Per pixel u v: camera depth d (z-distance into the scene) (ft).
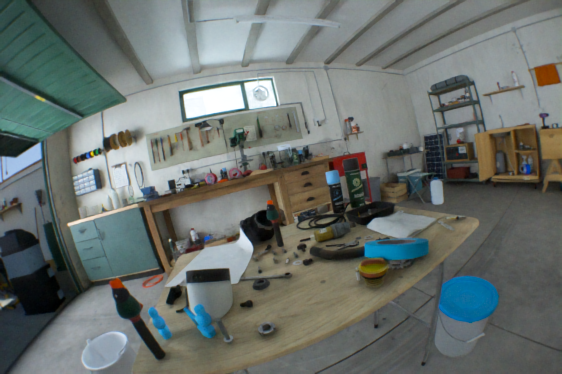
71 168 6.011
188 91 8.032
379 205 2.341
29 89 1.888
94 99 4.380
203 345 0.762
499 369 0.976
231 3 4.432
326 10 5.382
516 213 4.251
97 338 1.891
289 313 0.957
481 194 6.985
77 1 1.676
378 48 8.704
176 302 1.168
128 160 7.124
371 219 1.979
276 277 1.352
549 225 2.717
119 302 0.574
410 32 6.843
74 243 5.373
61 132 5.324
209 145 8.247
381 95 11.437
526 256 2.498
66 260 4.656
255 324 0.905
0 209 3.495
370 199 9.157
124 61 5.079
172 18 4.201
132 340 2.946
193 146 8.019
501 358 1.104
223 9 4.605
